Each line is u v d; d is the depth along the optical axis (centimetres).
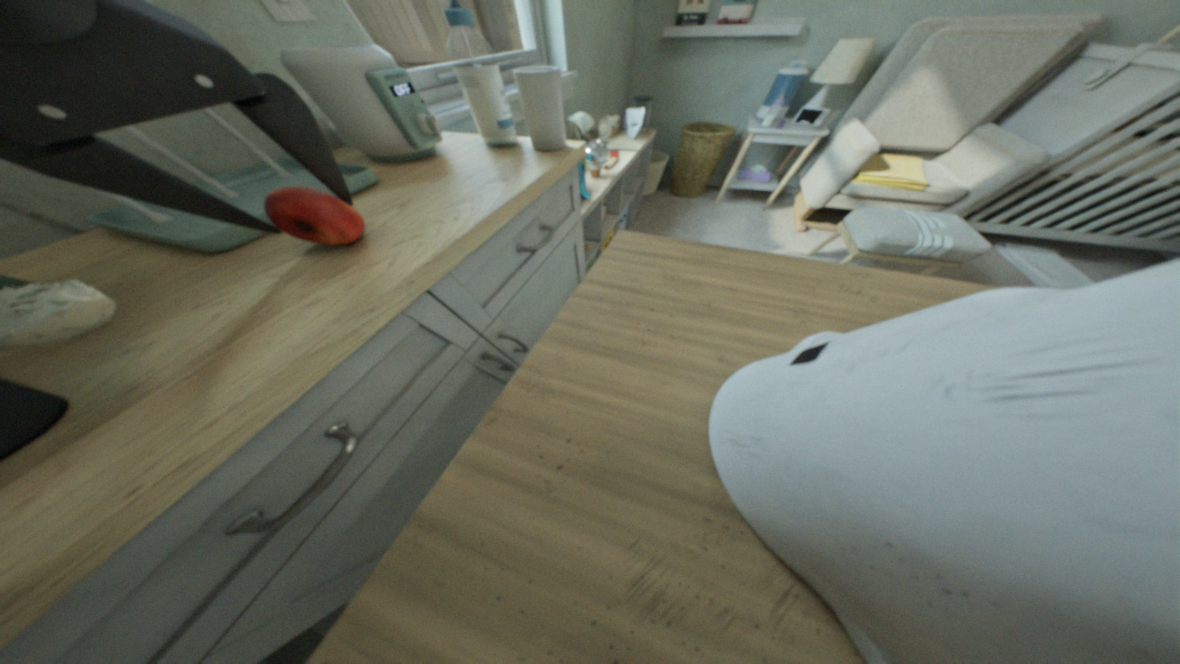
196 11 31.2
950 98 128.0
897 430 5.8
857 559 6.8
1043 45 109.7
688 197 206.6
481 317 38.2
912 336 7.5
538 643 8.5
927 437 5.3
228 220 19.5
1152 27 109.3
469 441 12.5
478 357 41.5
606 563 9.7
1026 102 129.8
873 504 6.1
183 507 15.9
